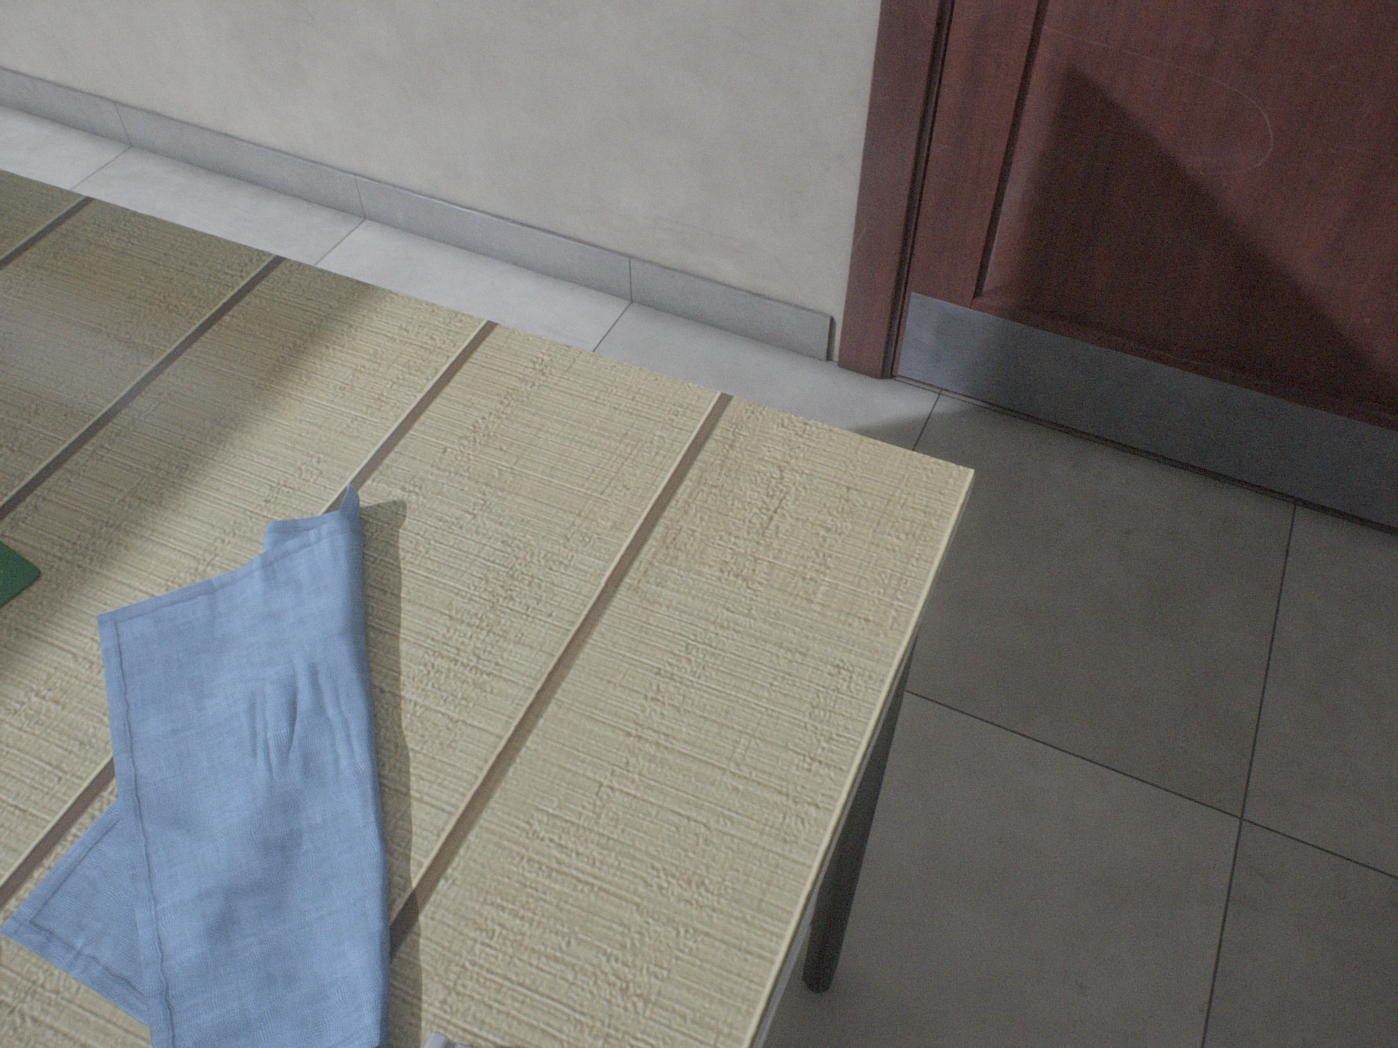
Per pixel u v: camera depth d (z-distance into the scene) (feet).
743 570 2.345
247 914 1.862
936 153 5.811
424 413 2.618
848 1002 4.620
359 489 2.469
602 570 2.340
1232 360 5.956
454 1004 1.793
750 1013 1.791
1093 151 5.479
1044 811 5.163
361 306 2.853
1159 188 5.469
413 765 2.054
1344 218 5.207
